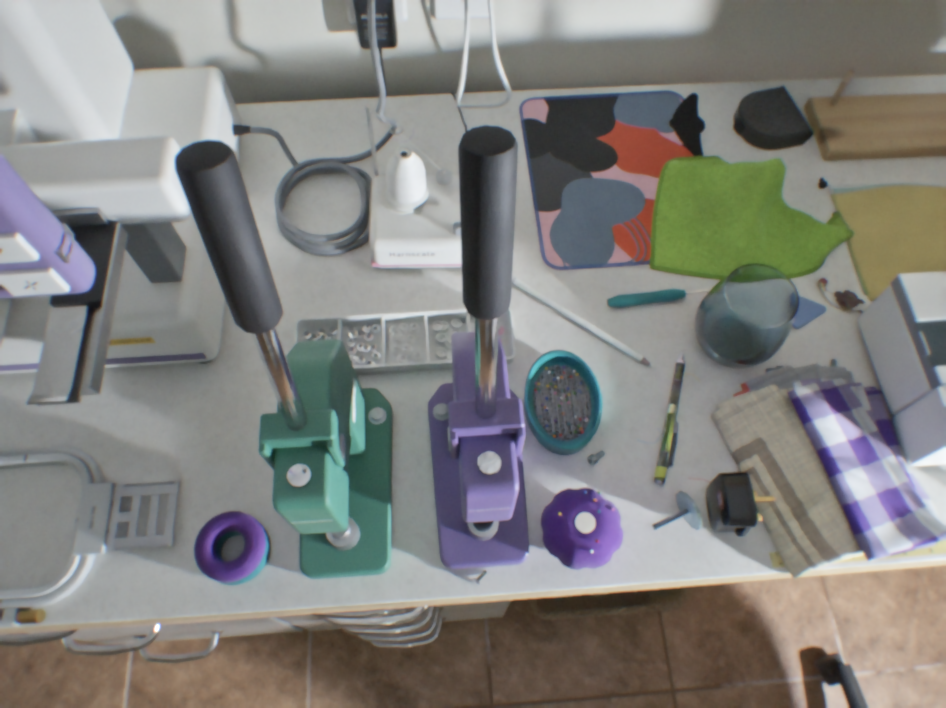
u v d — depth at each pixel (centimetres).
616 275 76.1
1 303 57.7
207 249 33.0
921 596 133.5
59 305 50.4
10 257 32.5
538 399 67.7
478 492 45.4
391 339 72.2
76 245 35.1
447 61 87.5
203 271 65.6
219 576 59.0
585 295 75.0
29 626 60.1
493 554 61.5
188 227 65.7
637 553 63.2
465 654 128.6
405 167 68.2
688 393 70.1
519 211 79.8
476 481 45.5
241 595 61.3
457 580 62.0
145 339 63.7
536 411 67.2
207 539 60.3
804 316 73.5
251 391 69.8
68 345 49.1
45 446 67.1
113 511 63.0
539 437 65.8
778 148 83.8
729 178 79.9
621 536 60.8
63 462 65.6
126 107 71.7
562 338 72.7
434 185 74.5
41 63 57.6
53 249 33.2
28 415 68.5
